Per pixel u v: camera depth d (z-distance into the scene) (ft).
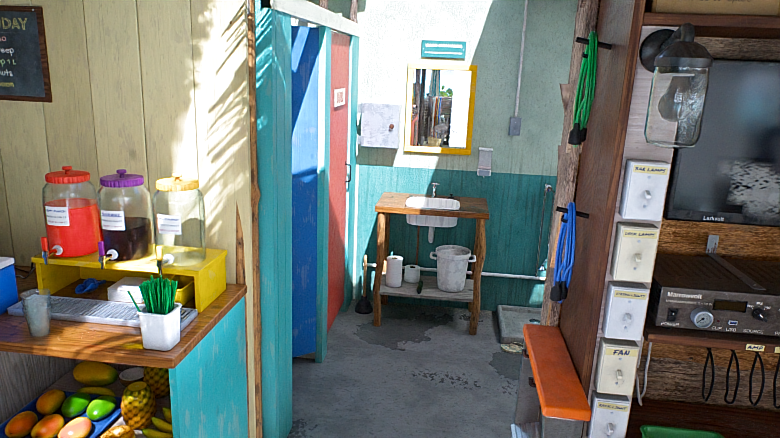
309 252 10.554
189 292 6.704
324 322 11.268
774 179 4.311
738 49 4.535
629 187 3.830
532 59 12.572
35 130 7.219
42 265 6.584
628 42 3.662
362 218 13.949
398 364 11.399
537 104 12.794
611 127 3.923
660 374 5.268
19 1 6.832
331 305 12.152
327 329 11.907
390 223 13.893
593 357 4.202
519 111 12.879
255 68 6.929
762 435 4.794
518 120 12.793
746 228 4.874
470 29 12.576
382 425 9.440
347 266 13.431
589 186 4.435
